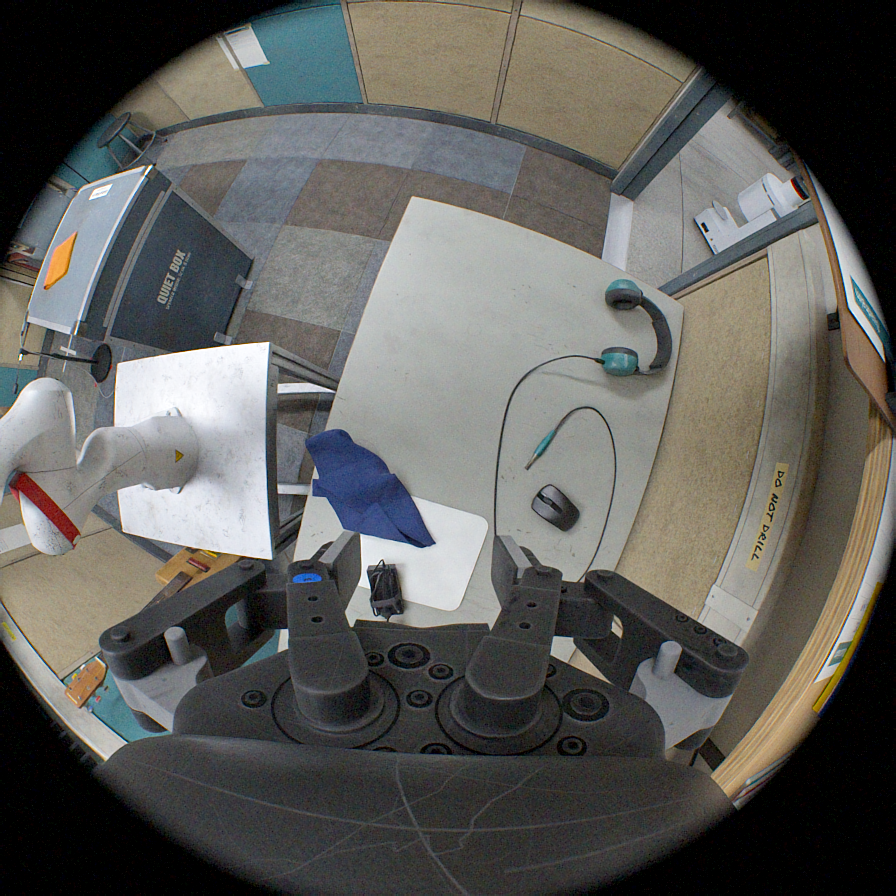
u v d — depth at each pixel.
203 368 0.583
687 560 0.442
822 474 0.239
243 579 0.081
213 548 0.611
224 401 0.588
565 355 0.591
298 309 1.318
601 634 0.085
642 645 0.062
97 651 0.618
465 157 1.253
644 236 1.282
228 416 0.590
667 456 0.583
